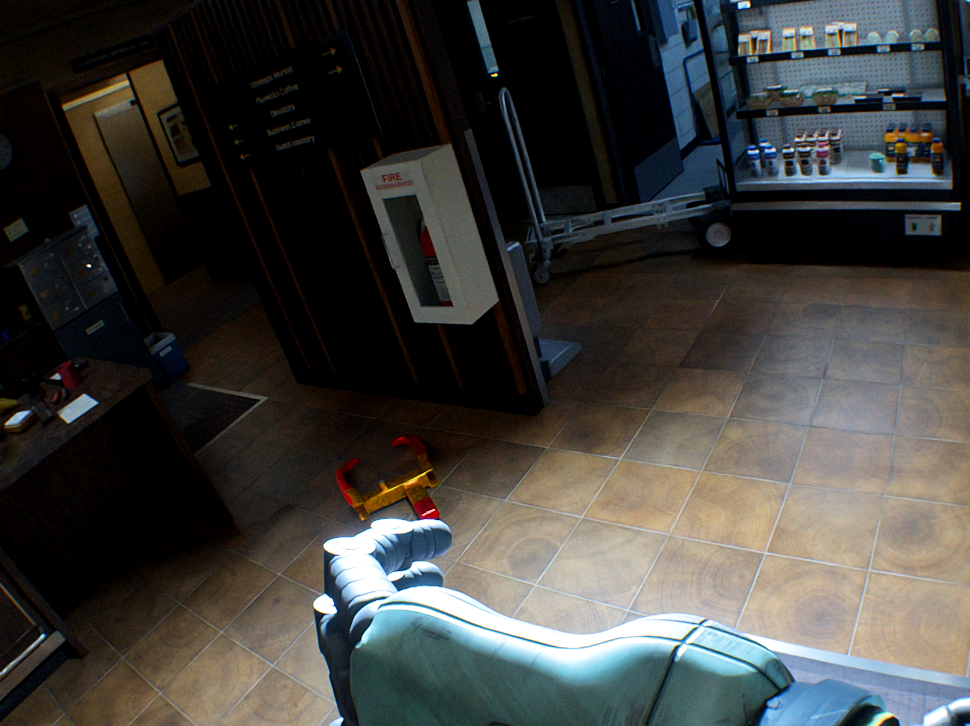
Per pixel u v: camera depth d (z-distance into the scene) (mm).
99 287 3911
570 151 4773
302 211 2946
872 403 2263
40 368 3607
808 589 1693
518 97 4741
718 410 2522
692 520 2071
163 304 6566
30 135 3730
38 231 3878
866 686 1378
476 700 158
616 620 1821
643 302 3493
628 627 156
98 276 3898
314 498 2771
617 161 4557
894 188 2904
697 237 3725
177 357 4511
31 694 2069
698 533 2015
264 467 3107
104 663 2156
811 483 2035
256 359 4360
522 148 3994
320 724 1750
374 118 2392
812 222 3268
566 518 2257
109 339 4001
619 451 2488
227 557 2563
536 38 4381
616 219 4754
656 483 2275
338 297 3151
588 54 4168
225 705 1881
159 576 2558
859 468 2015
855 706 119
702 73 6111
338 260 2997
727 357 2819
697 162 5535
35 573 2341
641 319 3336
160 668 2082
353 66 2301
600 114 4383
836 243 3251
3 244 3685
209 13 2561
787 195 3270
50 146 3861
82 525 2522
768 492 2067
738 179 3443
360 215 2752
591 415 2743
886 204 2961
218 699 1908
